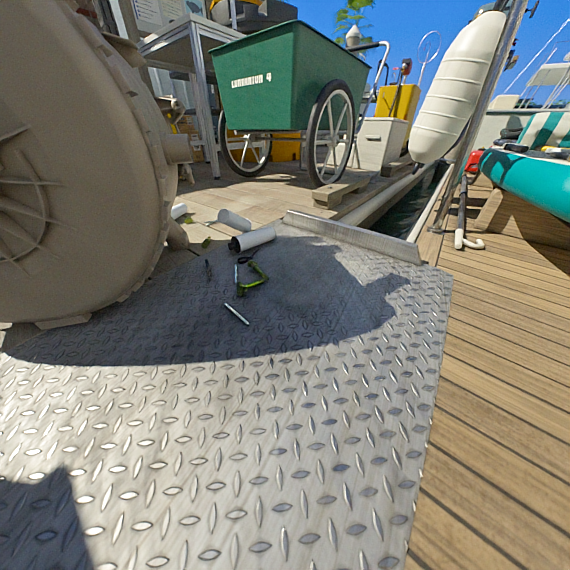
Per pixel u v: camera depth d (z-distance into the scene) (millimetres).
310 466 209
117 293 355
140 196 275
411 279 477
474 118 521
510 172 574
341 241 638
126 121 229
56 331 356
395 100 2152
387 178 1508
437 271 505
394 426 239
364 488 195
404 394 269
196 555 160
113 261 317
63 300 331
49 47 177
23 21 164
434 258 567
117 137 231
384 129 1574
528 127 936
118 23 2650
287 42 701
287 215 729
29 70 181
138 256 324
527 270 521
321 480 200
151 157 269
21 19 163
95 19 5525
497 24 491
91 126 219
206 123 1222
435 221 700
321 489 195
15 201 250
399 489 195
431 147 695
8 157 222
